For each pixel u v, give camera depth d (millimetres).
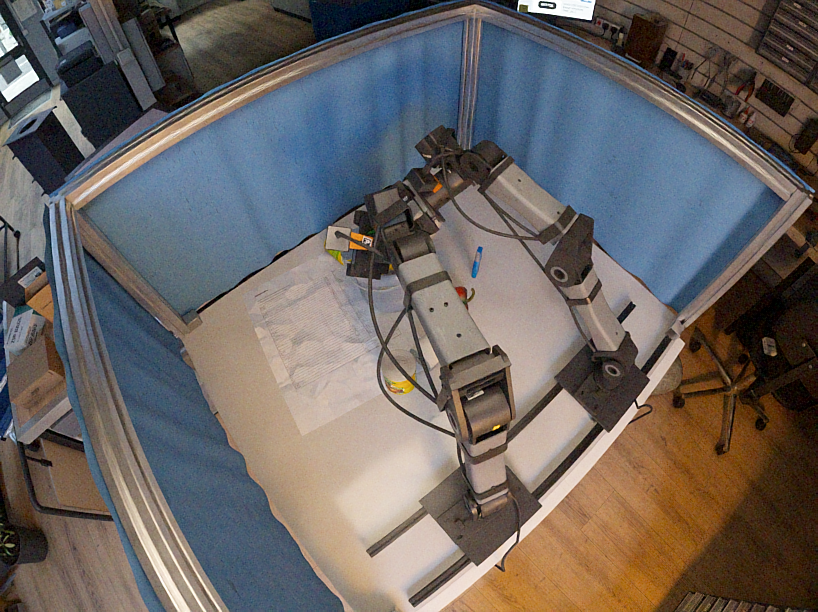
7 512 1407
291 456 842
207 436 746
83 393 356
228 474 685
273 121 813
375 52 849
